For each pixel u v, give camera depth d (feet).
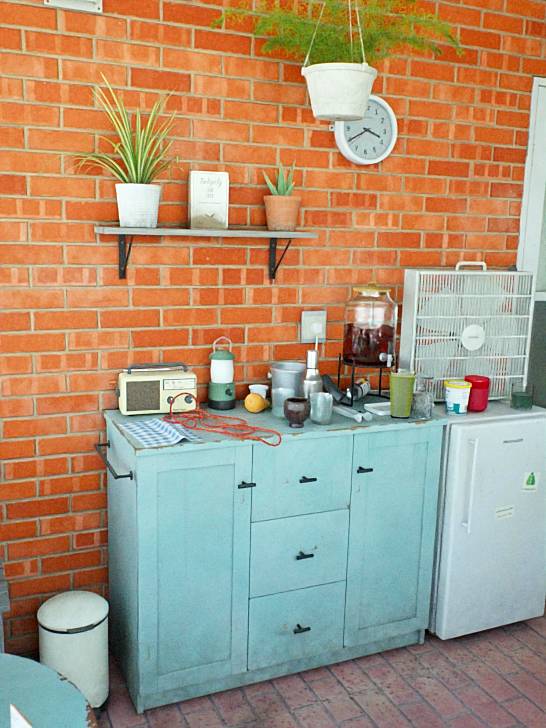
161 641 7.250
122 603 7.761
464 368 9.013
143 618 7.094
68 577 8.259
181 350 8.319
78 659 7.053
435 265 9.529
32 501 7.934
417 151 9.111
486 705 7.638
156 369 8.034
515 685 7.989
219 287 8.378
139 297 8.010
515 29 9.376
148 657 7.190
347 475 7.769
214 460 7.099
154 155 7.797
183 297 8.214
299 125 8.410
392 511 8.136
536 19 9.492
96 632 7.133
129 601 7.422
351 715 7.416
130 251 7.888
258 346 8.702
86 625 7.022
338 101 7.018
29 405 7.738
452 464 8.223
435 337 8.818
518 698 7.778
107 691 7.446
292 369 8.689
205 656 7.488
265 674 7.929
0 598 6.939
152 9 7.520
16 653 8.171
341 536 7.881
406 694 7.778
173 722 7.238
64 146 7.413
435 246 9.477
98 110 7.490
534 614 9.111
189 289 8.230
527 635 8.987
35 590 8.130
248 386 8.744
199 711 7.420
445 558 8.428
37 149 7.321
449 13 8.941
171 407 7.824
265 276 8.577
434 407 8.894
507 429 8.369
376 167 8.915
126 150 6.829
